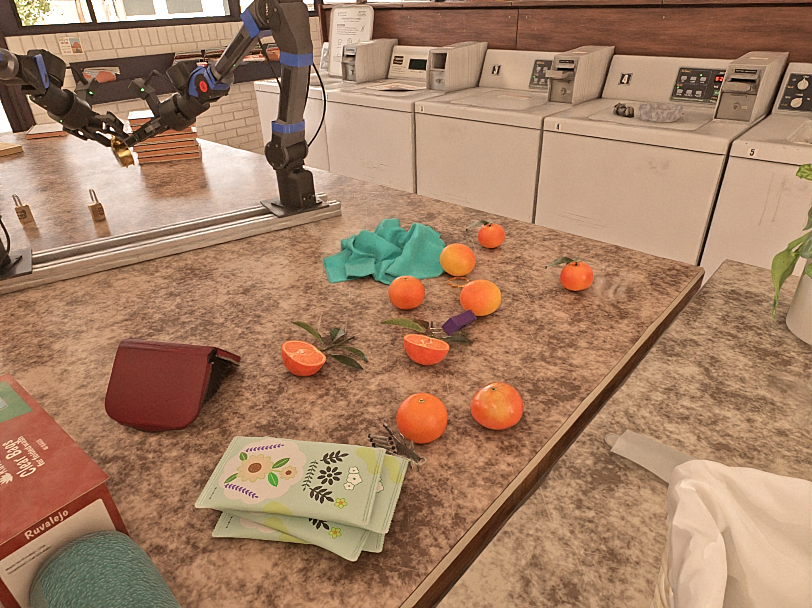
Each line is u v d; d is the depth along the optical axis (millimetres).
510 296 936
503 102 2468
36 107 3489
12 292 1002
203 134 4391
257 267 1065
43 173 1704
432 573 497
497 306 861
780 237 1782
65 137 2155
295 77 1094
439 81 2756
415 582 487
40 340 856
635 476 580
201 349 679
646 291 937
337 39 3461
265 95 3311
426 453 623
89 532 475
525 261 1054
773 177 1728
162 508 566
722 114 2009
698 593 252
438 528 535
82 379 764
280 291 976
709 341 794
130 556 441
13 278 993
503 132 2314
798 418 649
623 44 2464
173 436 659
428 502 563
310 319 888
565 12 2577
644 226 2070
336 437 649
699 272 998
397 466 563
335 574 496
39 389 747
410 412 615
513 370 754
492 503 561
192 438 655
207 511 561
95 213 1304
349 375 754
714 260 1949
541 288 957
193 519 553
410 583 486
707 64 2223
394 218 1165
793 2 2005
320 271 1042
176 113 1266
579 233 2265
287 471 536
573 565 492
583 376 738
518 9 2725
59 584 414
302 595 479
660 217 2016
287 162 1190
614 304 902
